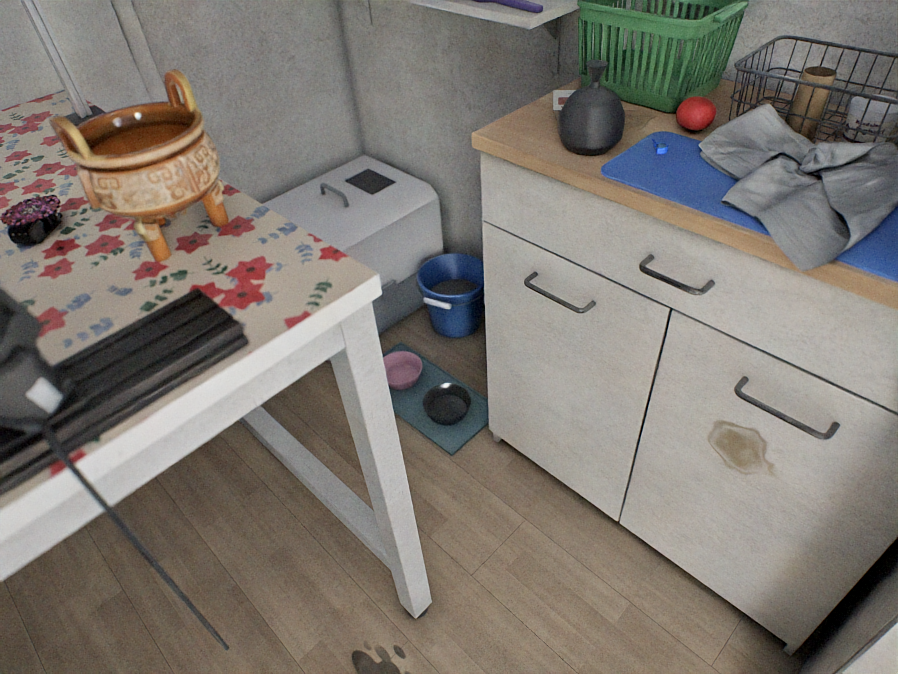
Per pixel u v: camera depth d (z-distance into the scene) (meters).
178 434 0.602
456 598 1.327
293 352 0.666
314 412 1.745
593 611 1.288
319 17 1.761
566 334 1.141
